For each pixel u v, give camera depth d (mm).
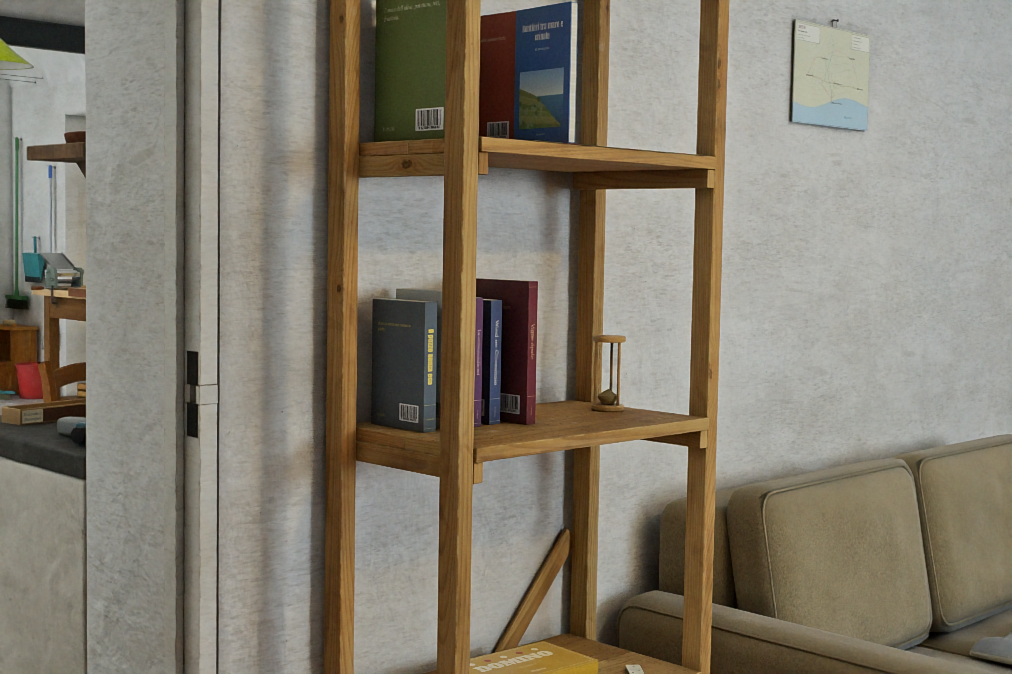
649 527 2653
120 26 2101
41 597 2373
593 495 2454
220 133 1933
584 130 2421
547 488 2444
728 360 2801
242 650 2006
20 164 10531
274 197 1995
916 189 3288
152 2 2036
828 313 3055
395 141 1980
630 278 2569
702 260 2252
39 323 10412
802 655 2260
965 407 3533
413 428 2038
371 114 2111
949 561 2895
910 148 3256
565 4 1979
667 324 2655
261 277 1988
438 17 1966
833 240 3048
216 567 1966
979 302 3550
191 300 1933
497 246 2317
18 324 10584
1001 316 3644
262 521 2016
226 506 1975
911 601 2763
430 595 2261
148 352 2080
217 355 1957
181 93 1921
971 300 3518
